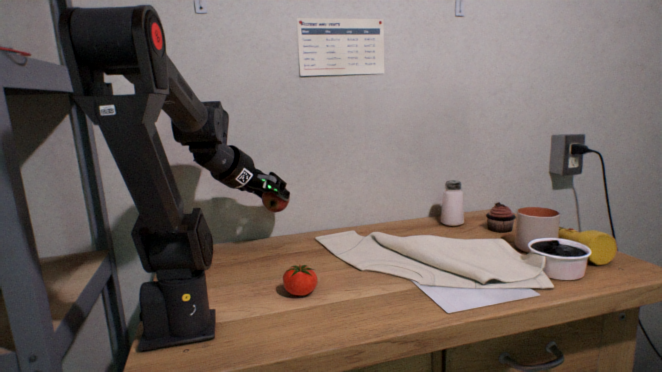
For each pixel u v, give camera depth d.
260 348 0.564
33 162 0.861
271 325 0.620
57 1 0.807
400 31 1.016
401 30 1.017
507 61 1.113
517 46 1.112
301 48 0.959
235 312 0.663
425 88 1.065
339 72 0.991
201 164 0.757
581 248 0.760
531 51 1.127
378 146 1.062
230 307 0.679
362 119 1.035
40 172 0.868
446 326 0.600
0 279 0.520
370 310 0.651
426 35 1.037
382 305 0.665
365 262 0.821
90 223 0.914
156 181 0.481
